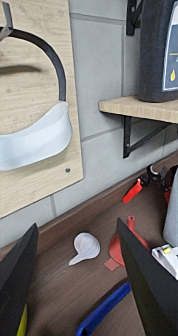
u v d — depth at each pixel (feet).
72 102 1.094
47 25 0.865
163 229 1.461
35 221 1.299
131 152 1.757
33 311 1.009
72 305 1.018
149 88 1.074
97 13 1.076
